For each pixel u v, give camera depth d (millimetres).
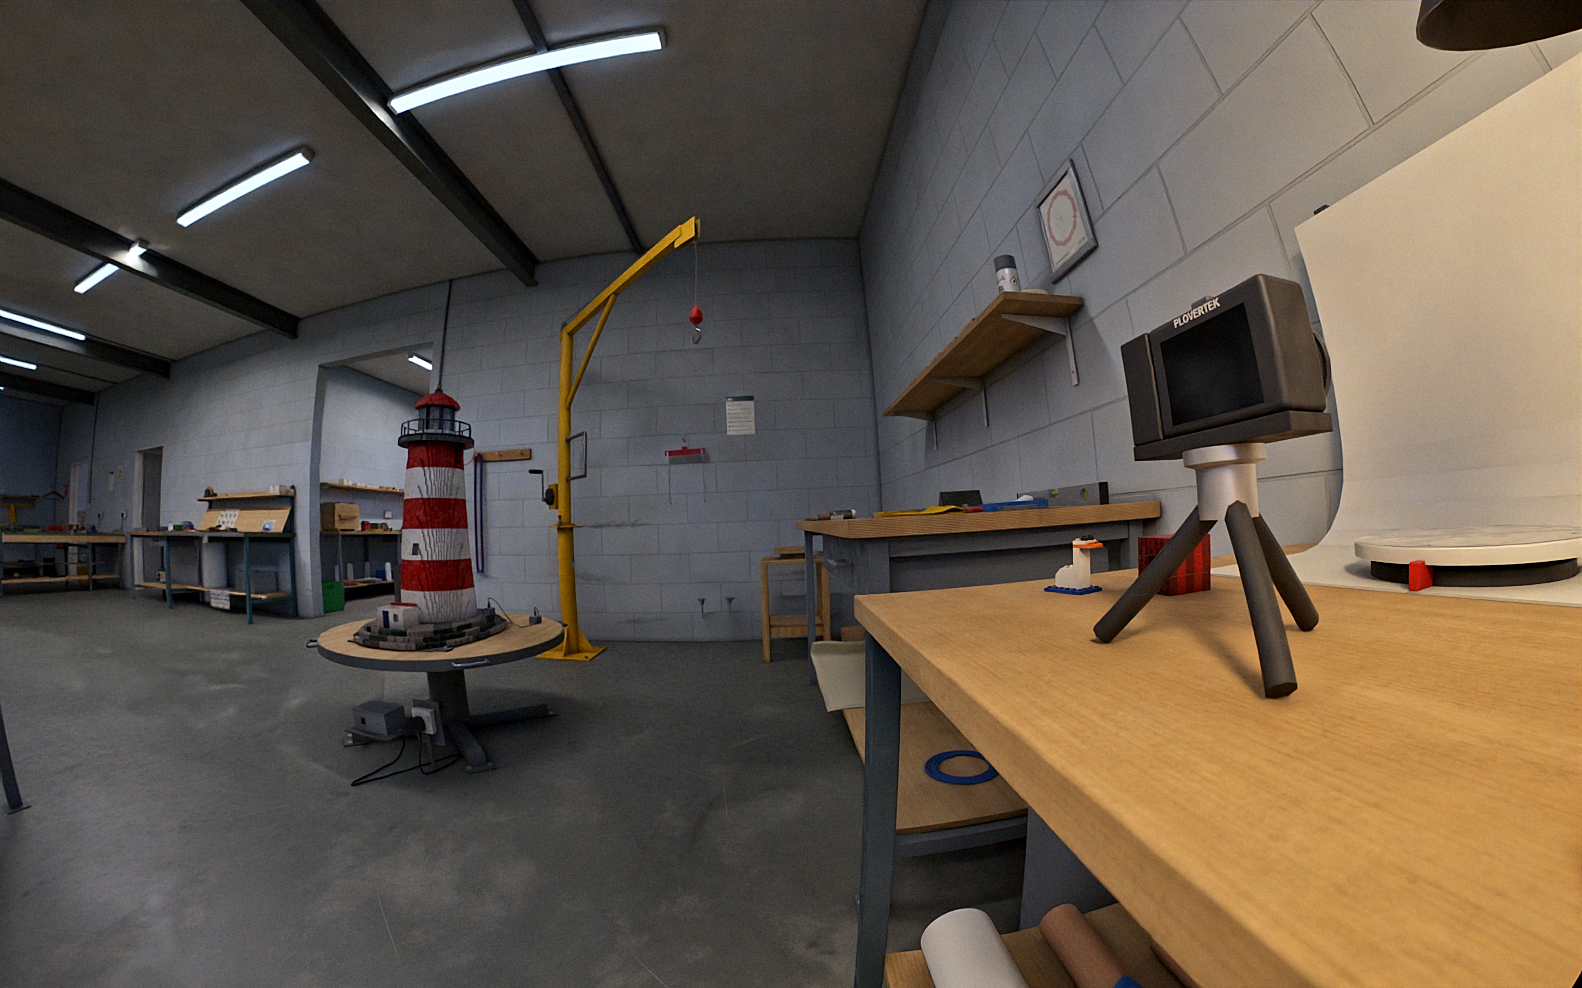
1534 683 54
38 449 4064
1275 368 144
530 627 2140
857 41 1994
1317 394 138
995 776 1125
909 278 2759
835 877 1047
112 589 3952
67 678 1292
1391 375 339
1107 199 965
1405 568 200
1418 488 306
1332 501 486
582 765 1710
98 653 1763
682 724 2172
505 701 2368
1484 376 219
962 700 216
